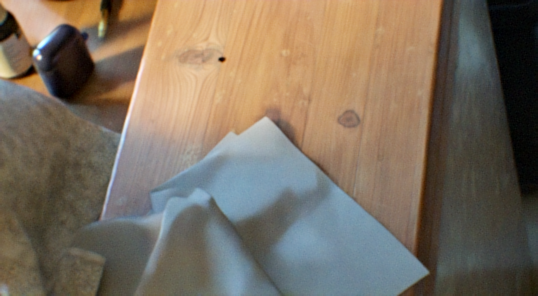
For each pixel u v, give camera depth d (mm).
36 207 1081
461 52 1405
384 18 1141
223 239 994
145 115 1134
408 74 1098
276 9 1174
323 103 1099
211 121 1114
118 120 1186
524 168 1972
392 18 1139
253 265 980
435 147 1076
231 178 1069
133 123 1131
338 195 1039
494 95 1636
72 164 1141
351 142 1069
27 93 1146
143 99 1145
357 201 1034
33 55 1179
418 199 1023
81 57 1199
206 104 1126
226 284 983
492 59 1630
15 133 1078
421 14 1134
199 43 1170
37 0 1302
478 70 1516
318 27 1151
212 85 1137
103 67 1229
